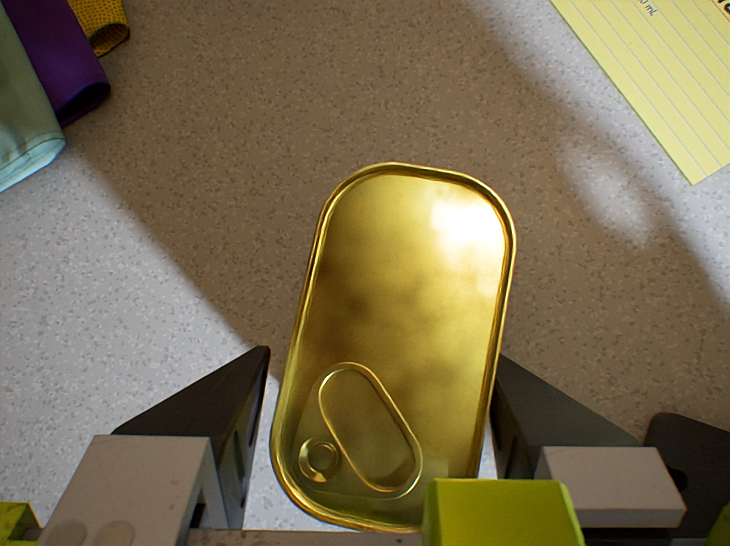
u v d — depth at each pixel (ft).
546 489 0.296
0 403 0.826
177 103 0.890
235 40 0.901
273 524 0.760
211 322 0.819
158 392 0.808
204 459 0.352
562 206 0.803
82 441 0.805
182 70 0.900
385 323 0.531
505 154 0.825
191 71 0.898
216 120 0.878
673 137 0.804
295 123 0.865
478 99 0.845
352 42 0.881
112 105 0.900
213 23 0.911
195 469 0.341
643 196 0.795
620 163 0.807
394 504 0.501
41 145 0.878
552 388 0.492
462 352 0.520
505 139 0.829
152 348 0.820
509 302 0.785
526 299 0.784
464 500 0.290
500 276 0.530
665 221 0.786
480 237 0.538
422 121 0.846
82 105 0.896
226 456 0.403
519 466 0.417
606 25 0.845
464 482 0.299
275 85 0.880
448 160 0.831
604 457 0.358
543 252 0.794
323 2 0.899
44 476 0.800
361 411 0.519
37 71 0.871
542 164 0.817
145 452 0.350
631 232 0.788
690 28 0.832
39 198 0.882
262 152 0.861
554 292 0.782
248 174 0.856
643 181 0.799
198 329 0.819
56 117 0.860
